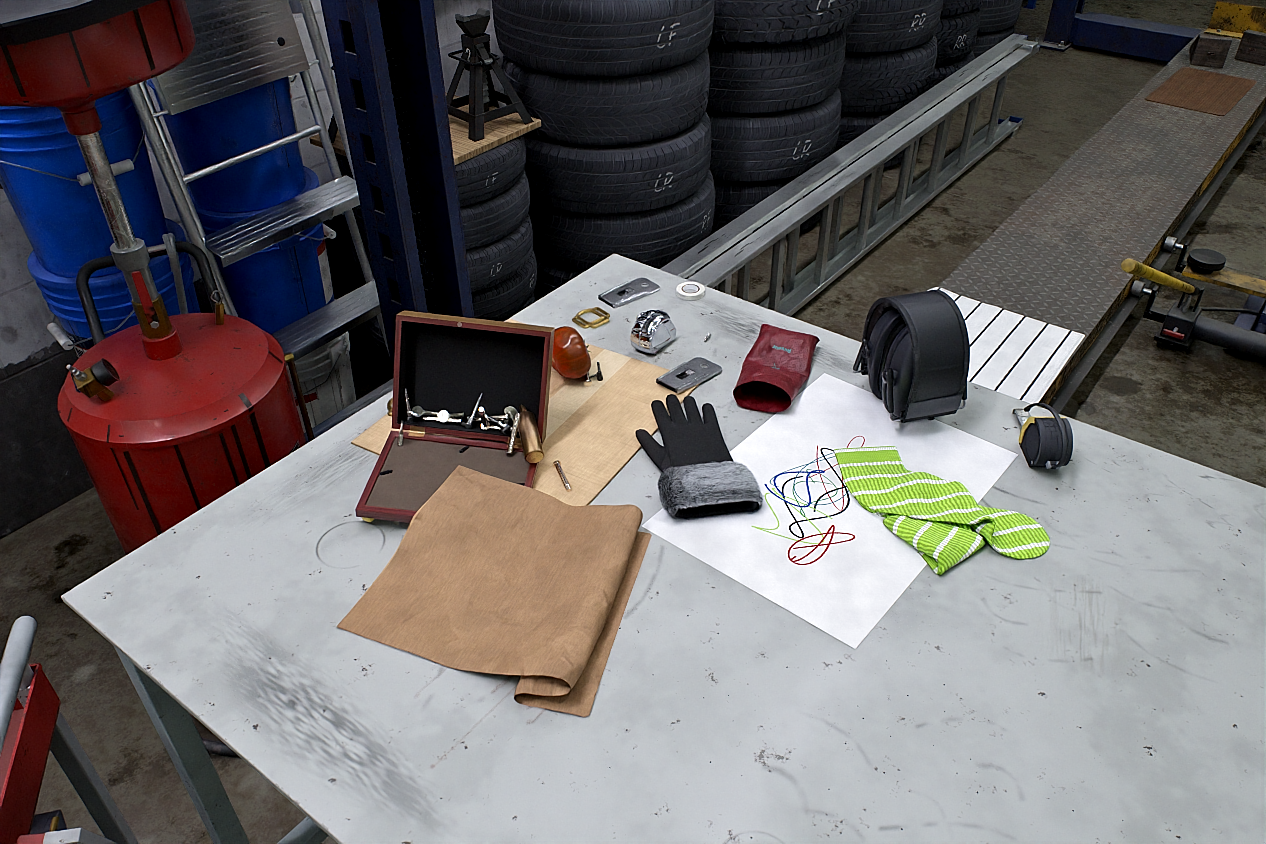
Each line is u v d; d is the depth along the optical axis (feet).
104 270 6.732
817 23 10.631
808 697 3.322
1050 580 3.726
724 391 4.701
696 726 3.237
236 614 3.638
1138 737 3.186
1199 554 3.824
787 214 10.105
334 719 3.274
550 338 4.177
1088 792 3.035
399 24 6.608
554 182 9.745
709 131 10.162
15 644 3.720
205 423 5.507
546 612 3.563
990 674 3.388
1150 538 3.895
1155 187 12.087
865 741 3.185
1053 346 9.357
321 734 3.229
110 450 5.483
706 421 4.441
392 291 7.312
